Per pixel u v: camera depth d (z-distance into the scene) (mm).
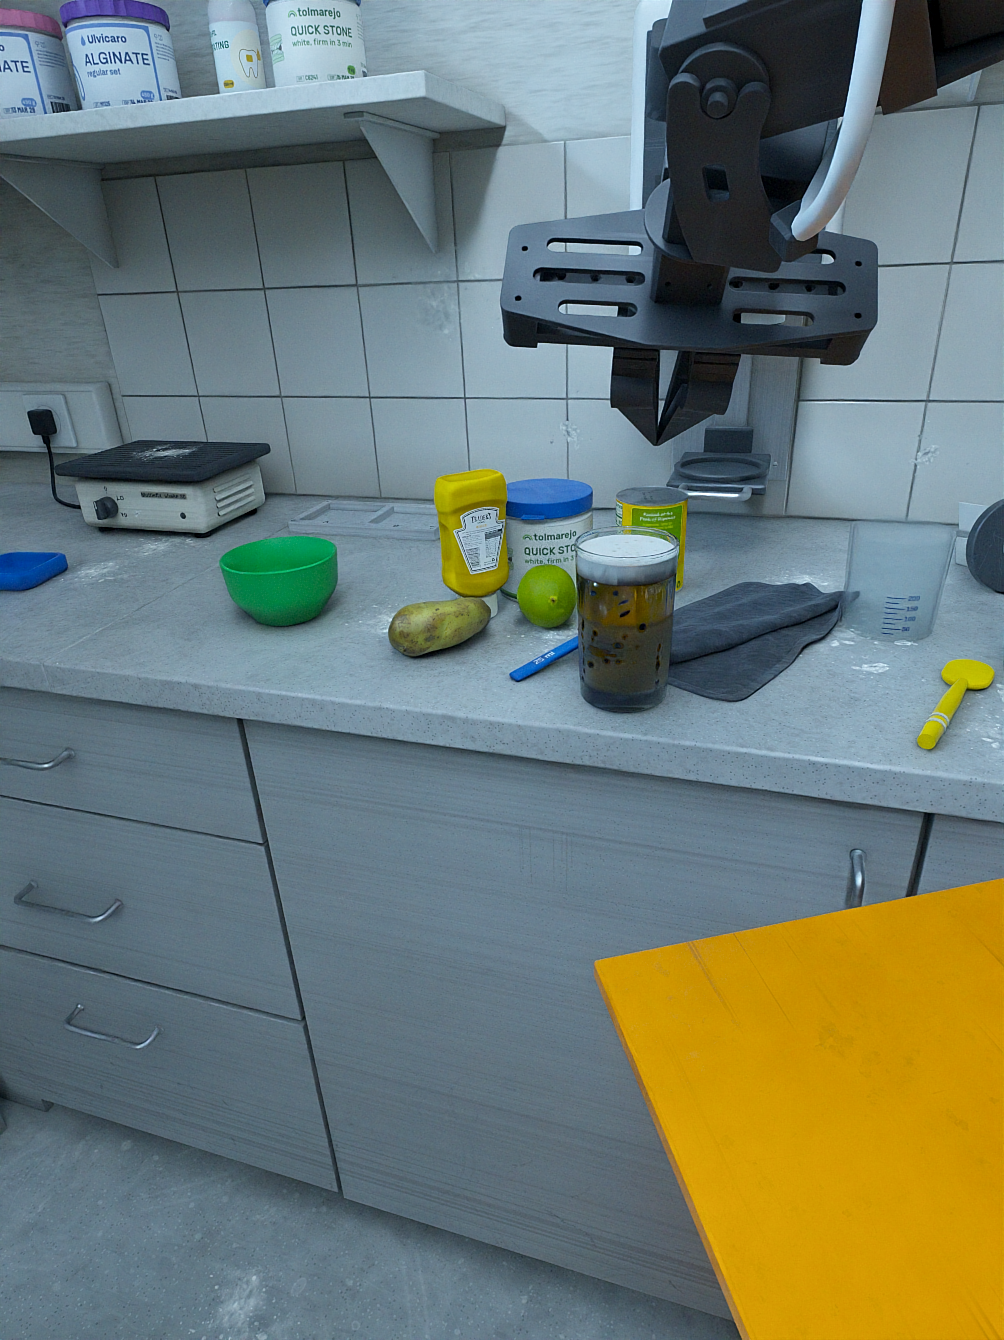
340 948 899
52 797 936
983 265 944
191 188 1182
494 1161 985
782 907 699
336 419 1271
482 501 804
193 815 876
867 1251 304
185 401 1338
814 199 258
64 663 809
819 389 1051
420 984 884
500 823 753
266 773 815
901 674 717
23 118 952
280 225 1167
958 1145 338
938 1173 328
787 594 865
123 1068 1156
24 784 941
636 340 332
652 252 343
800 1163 334
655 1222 942
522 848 758
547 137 1029
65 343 1369
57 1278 1149
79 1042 1161
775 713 667
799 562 976
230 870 897
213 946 967
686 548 1037
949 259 952
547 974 819
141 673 782
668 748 641
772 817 664
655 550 645
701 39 223
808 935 443
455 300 1139
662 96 332
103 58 985
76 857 972
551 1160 950
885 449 1058
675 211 289
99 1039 1069
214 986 1002
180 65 1123
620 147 1001
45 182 1133
